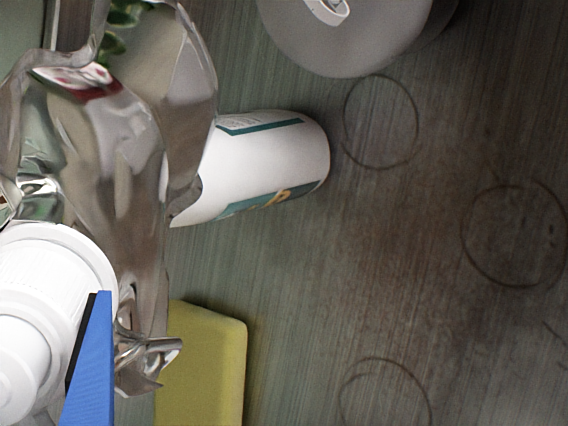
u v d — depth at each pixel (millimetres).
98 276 255
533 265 579
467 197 602
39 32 717
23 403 219
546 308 577
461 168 602
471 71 589
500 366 602
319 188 674
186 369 748
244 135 614
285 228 697
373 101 637
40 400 237
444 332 625
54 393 236
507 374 599
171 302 760
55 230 254
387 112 631
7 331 224
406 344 645
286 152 628
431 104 610
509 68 573
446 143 607
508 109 577
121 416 836
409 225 632
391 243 642
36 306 230
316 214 678
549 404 583
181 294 772
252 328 729
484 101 586
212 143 596
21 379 217
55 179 270
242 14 696
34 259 243
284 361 714
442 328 625
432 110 610
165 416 770
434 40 602
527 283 583
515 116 574
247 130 620
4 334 222
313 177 650
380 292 653
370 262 655
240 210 618
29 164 274
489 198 592
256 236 715
